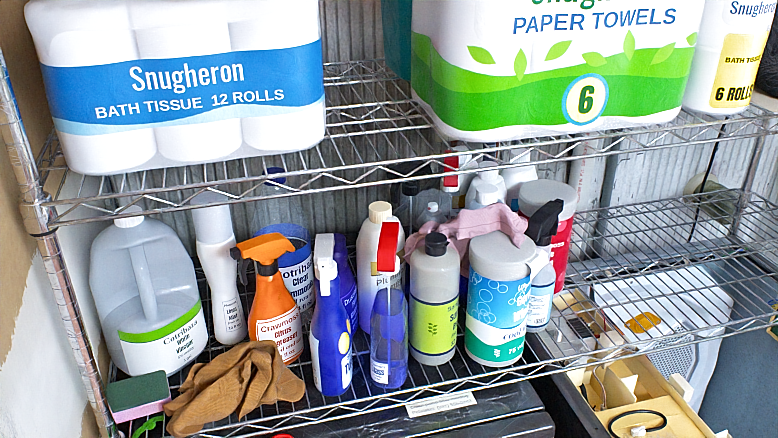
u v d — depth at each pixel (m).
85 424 0.964
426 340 1.095
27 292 0.796
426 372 1.182
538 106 0.901
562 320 1.382
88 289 1.100
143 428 1.002
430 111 1.579
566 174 1.779
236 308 1.151
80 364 0.899
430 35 0.972
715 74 0.964
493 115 0.885
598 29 0.860
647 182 1.870
